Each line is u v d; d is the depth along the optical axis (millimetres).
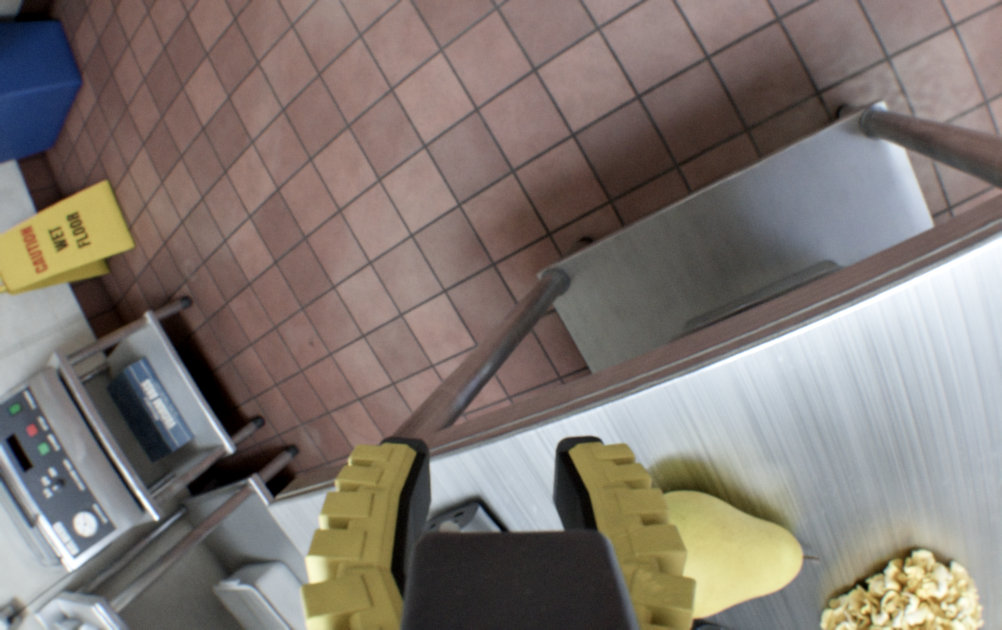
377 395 1600
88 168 1817
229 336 1777
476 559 54
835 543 263
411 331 1469
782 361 242
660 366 284
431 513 364
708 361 258
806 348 236
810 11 881
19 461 1138
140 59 1518
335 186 1397
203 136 1516
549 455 309
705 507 248
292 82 1336
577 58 1075
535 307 857
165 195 1672
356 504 116
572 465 139
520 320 806
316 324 1593
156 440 1684
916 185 721
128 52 1530
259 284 1629
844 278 246
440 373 1483
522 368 1383
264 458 1957
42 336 1726
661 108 1053
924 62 828
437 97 1213
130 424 1734
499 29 1109
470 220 1292
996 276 191
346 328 1552
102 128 1705
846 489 251
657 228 902
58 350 1302
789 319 244
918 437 228
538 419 310
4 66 1369
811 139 763
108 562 1616
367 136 1312
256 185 1498
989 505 221
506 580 51
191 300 1792
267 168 1462
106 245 1746
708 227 870
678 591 91
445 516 352
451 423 602
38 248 1545
